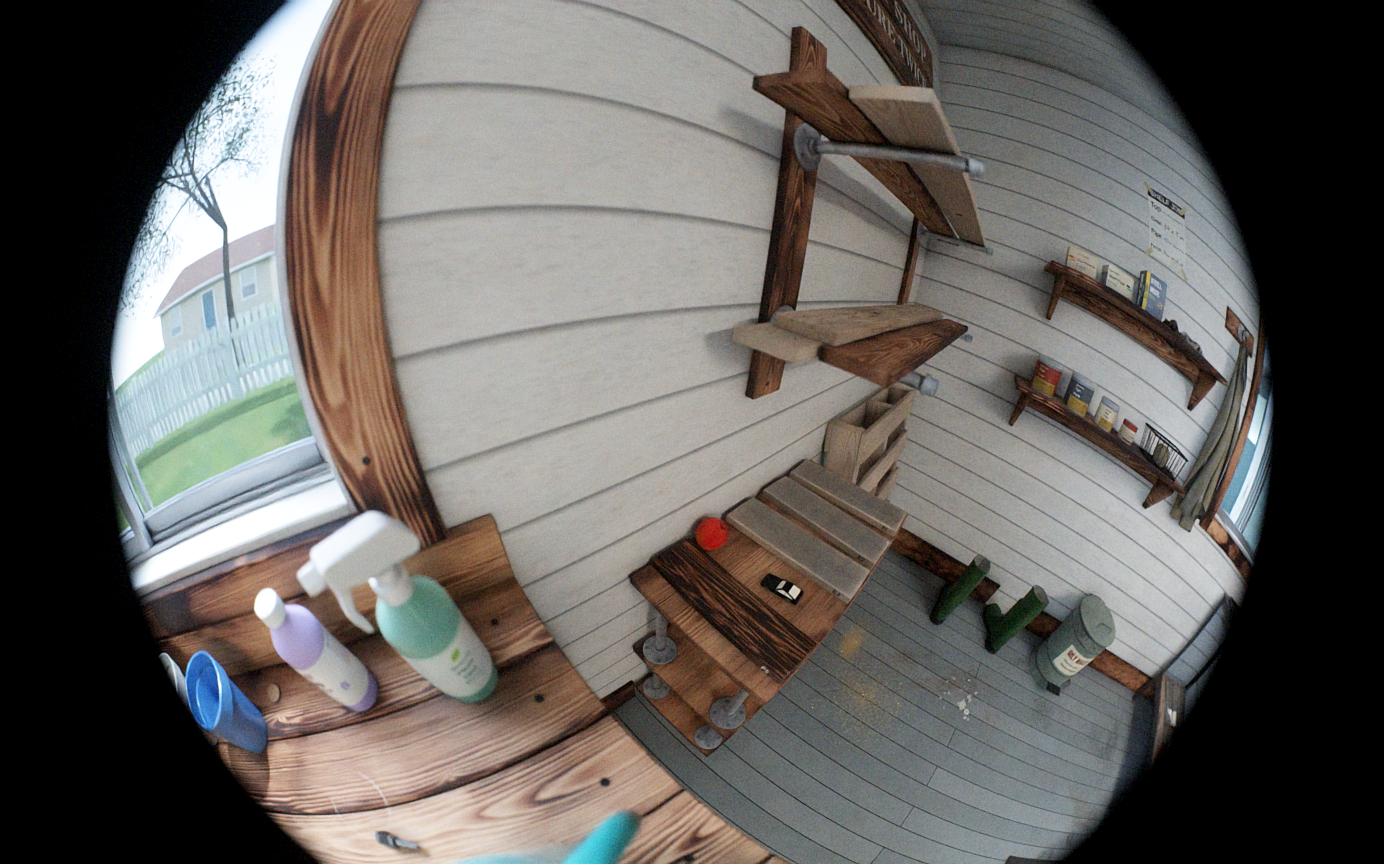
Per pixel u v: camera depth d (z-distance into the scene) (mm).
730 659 457
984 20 330
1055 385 788
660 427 494
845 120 300
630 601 643
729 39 269
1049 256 750
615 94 243
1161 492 444
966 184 361
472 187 213
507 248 260
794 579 602
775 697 931
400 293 211
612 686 791
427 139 165
